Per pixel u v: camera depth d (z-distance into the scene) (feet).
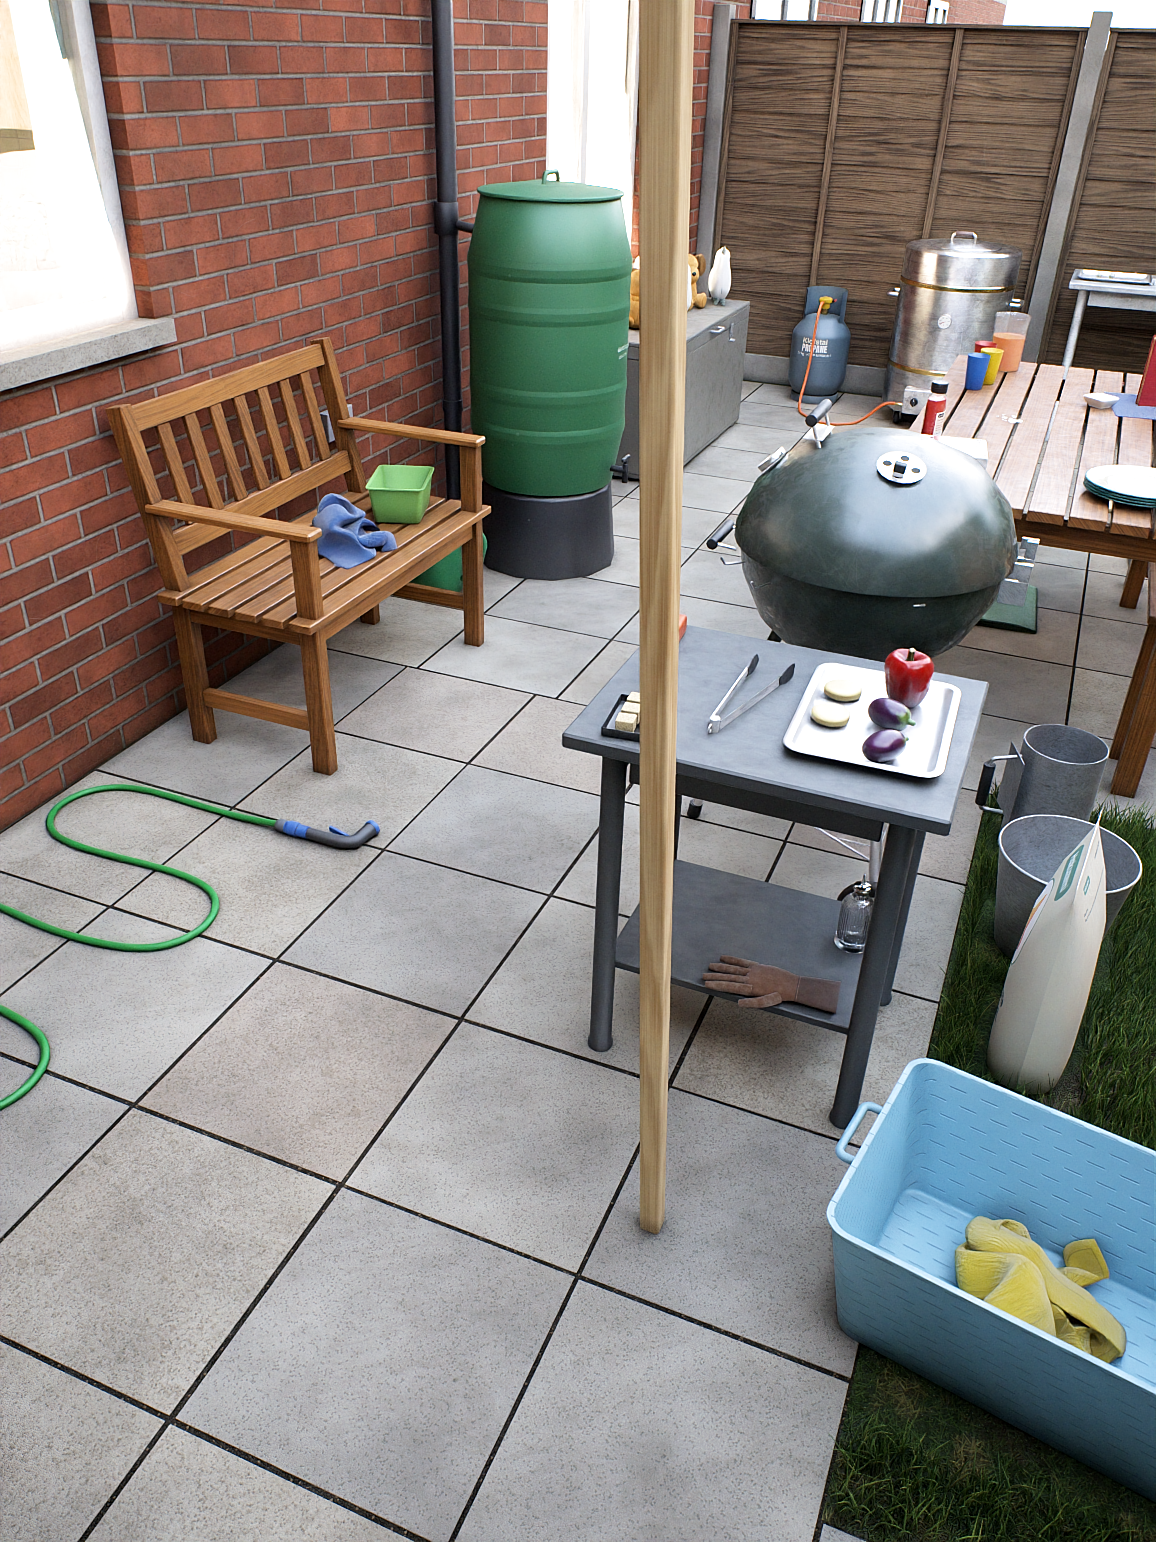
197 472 10.769
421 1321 6.002
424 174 13.134
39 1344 5.844
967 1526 5.237
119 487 9.912
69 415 9.245
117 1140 6.929
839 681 6.822
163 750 10.692
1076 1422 5.323
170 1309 6.022
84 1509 5.201
